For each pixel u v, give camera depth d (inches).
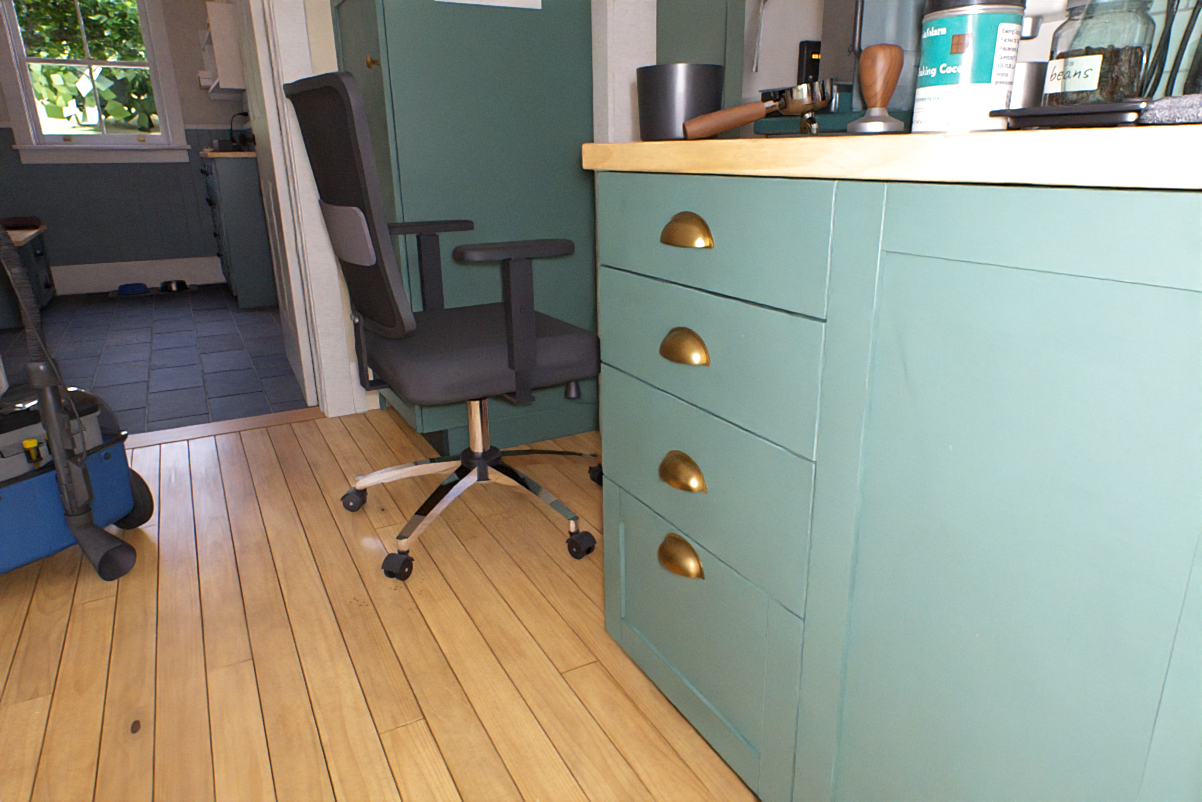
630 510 47.30
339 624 61.69
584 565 69.83
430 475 89.60
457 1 80.76
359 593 65.92
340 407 109.82
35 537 66.37
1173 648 20.74
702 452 39.21
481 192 87.36
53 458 65.79
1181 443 20.06
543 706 52.28
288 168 101.26
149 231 212.91
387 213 88.26
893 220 26.51
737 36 99.37
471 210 87.35
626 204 41.98
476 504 82.11
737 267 34.37
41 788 46.43
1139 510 21.23
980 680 26.75
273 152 102.64
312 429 105.02
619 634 51.55
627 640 50.61
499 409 95.52
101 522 71.81
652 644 48.17
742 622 39.02
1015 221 22.69
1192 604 20.16
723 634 40.77
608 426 48.13
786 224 31.17
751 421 35.22
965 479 25.96
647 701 52.64
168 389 123.61
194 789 46.08
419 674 55.67
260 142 118.92
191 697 53.77
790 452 33.25
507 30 84.10
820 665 33.66
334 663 57.01
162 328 166.56
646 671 48.85
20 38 193.14
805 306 30.94
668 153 36.05
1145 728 22.06
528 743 49.08
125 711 52.59
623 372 45.45
